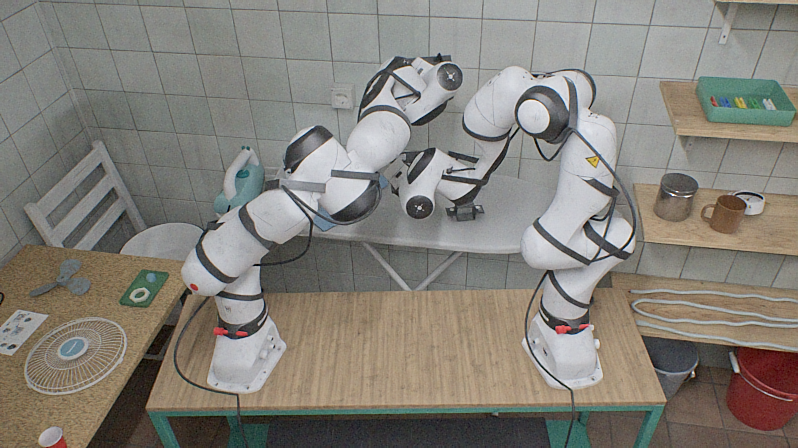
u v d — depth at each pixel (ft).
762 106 5.359
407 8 5.833
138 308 5.798
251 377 4.910
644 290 7.080
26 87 6.443
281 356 5.180
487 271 7.748
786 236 5.817
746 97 5.494
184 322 5.509
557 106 3.865
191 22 6.322
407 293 5.721
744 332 6.605
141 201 8.057
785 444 7.217
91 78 6.978
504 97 4.225
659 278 7.279
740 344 6.459
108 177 7.549
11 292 6.011
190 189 7.772
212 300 5.715
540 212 6.098
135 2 6.293
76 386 5.116
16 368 5.279
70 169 7.220
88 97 7.152
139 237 7.673
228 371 4.867
